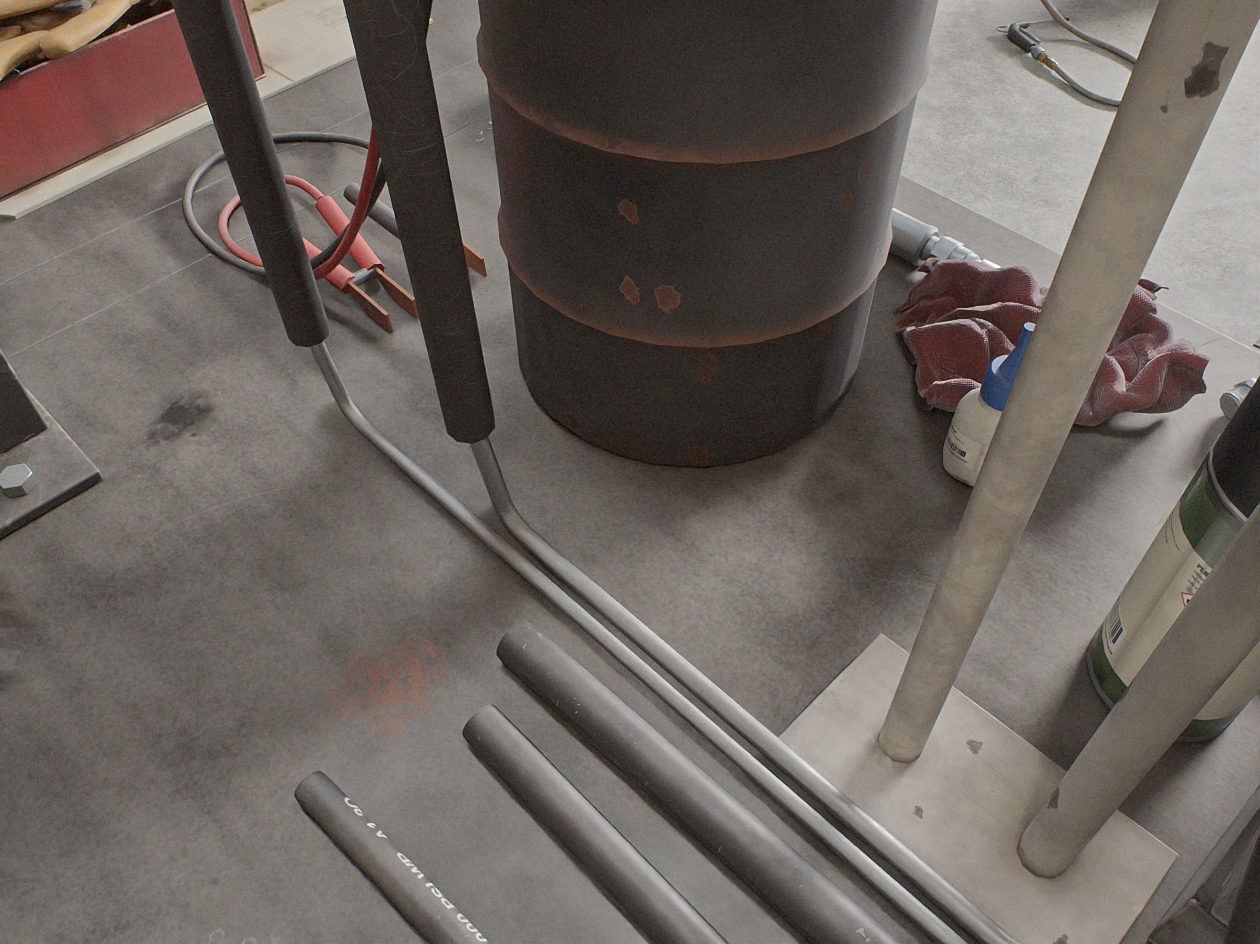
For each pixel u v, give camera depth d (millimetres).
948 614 377
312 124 802
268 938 423
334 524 557
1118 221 248
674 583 531
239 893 434
